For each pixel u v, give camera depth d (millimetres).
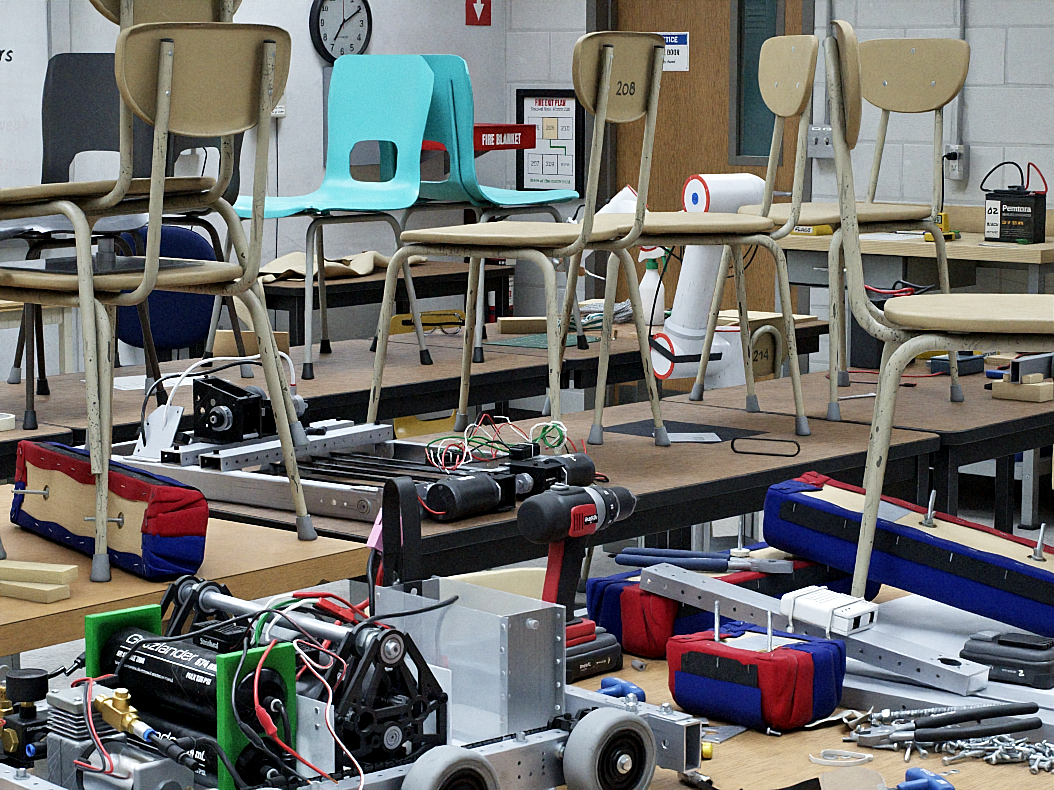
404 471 4523
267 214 5873
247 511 4116
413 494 2751
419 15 9474
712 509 4493
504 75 9882
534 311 9911
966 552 3152
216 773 2361
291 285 8307
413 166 6089
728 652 2791
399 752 2424
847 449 4791
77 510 3769
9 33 8358
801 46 4994
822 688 2799
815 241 8331
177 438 4319
